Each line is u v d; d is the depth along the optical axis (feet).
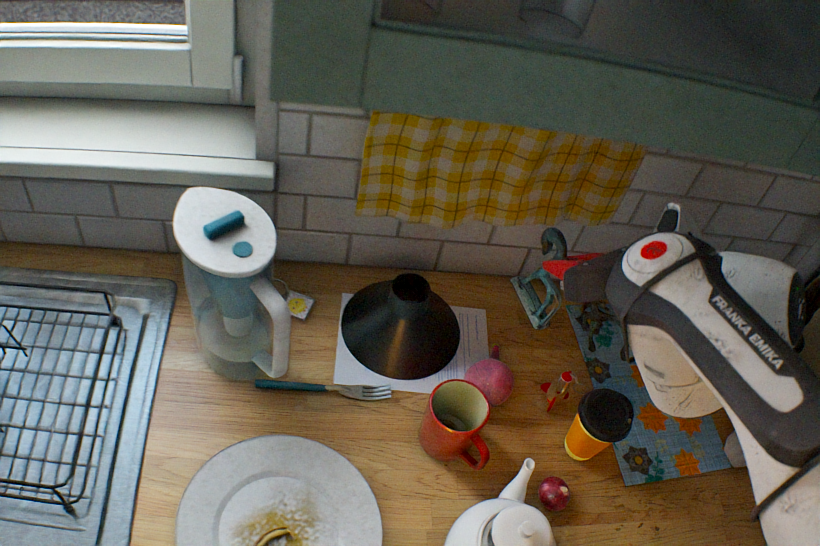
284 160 2.912
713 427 3.125
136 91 3.054
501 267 3.540
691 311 1.465
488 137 2.562
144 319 3.082
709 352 1.362
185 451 2.673
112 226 3.191
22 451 2.535
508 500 2.436
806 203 3.188
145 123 2.986
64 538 2.333
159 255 3.354
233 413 2.831
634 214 3.252
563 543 2.637
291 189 3.051
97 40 2.803
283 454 2.690
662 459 2.965
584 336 3.406
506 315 3.434
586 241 3.395
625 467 2.913
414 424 2.933
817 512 1.072
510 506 2.239
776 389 1.215
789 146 1.485
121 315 3.086
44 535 2.322
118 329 3.025
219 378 2.936
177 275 3.286
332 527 2.543
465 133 2.517
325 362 3.082
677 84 1.351
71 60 2.802
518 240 3.375
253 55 2.944
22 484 2.204
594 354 3.336
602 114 1.419
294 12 1.209
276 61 1.295
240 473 2.612
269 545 2.452
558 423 3.038
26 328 2.864
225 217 2.414
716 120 1.427
